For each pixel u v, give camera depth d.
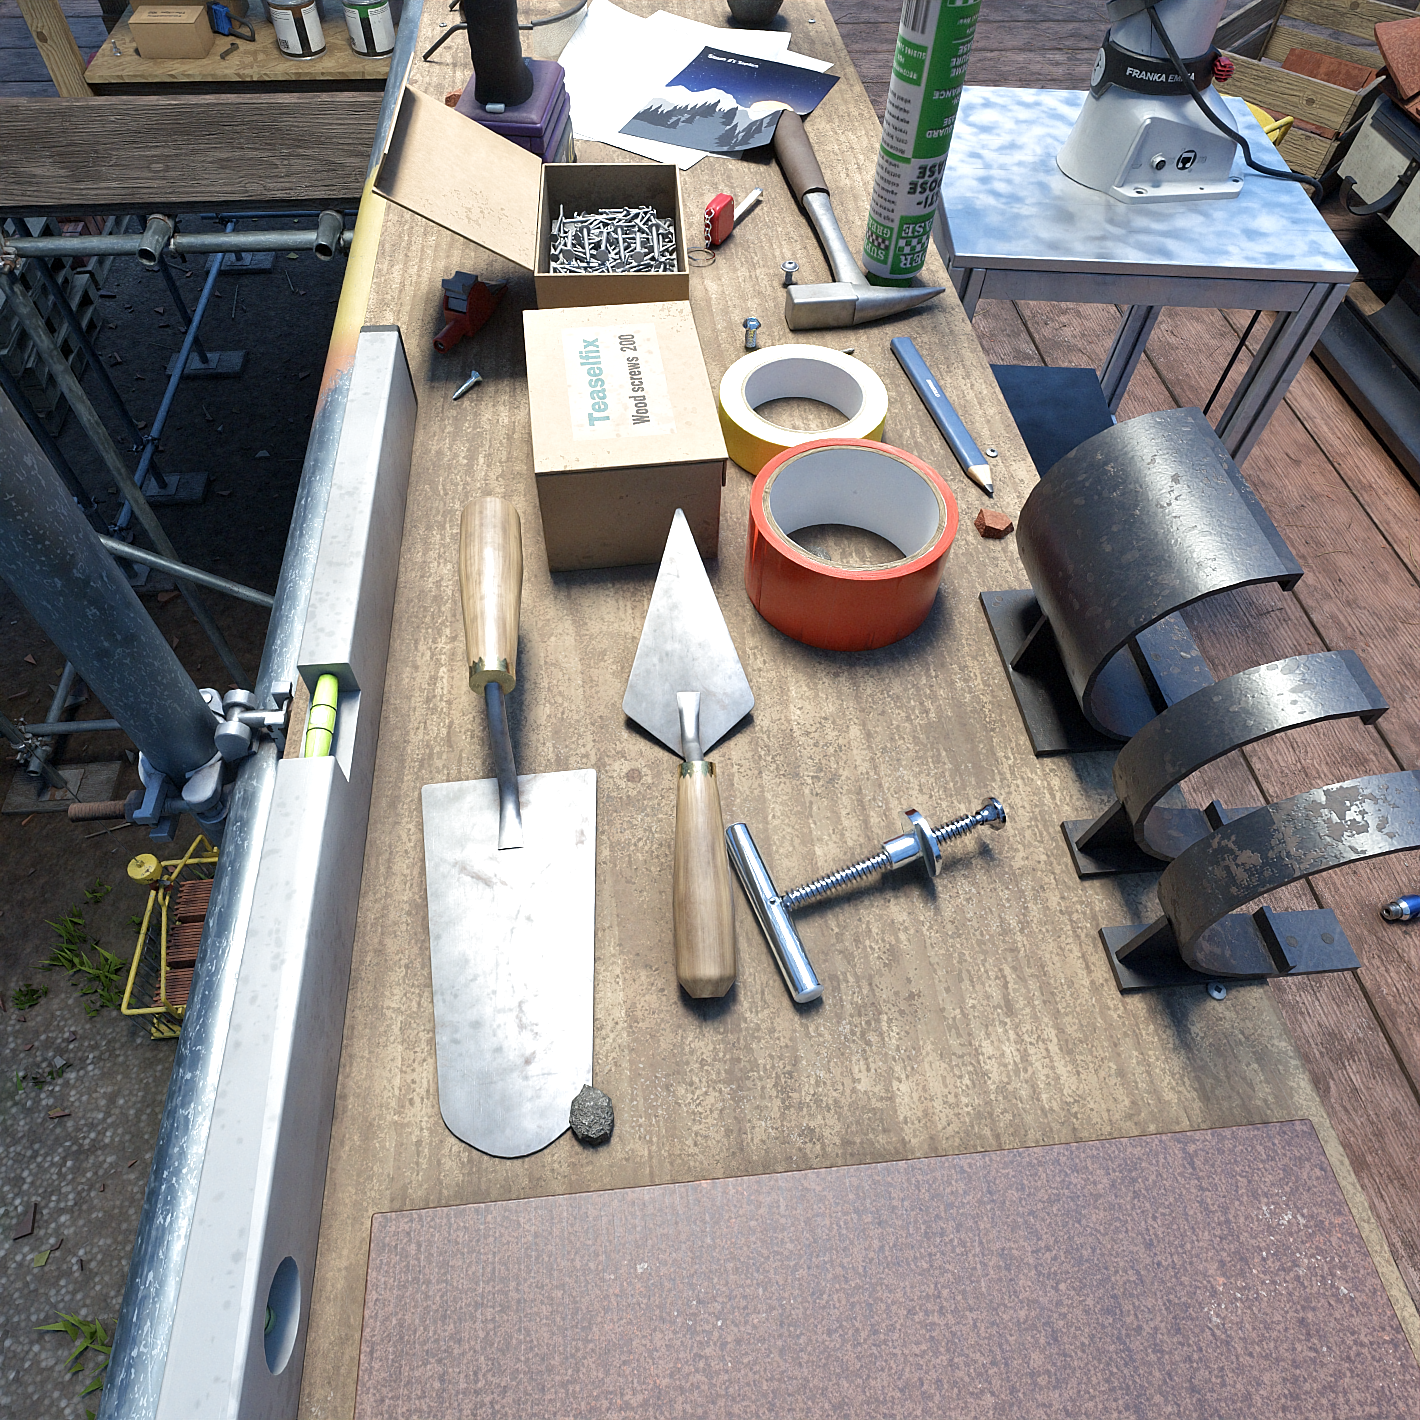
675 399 0.545
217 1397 0.287
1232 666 1.577
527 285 0.744
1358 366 2.054
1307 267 1.091
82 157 2.257
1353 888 1.346
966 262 1.098
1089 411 1.557
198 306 5.845
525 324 0.584
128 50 2.350
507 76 0.718
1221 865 0.364
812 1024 0.414
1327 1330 0.338
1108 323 2.151
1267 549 0.409
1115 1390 0.326
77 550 0.490
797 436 0.597
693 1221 0.353
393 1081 0.397
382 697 0.509
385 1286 0.339
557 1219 0.352
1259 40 2.669
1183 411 0.463
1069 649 0.467
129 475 2.948
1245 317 2.178
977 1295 0.341
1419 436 1.915
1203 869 0.370
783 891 0.451
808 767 0.491
